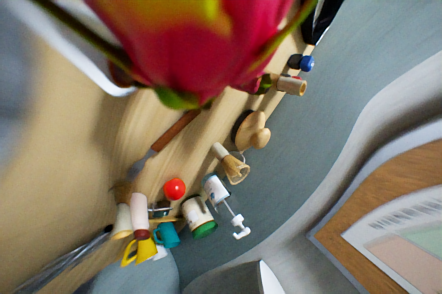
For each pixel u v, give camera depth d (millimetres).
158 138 197
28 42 112
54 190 124
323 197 210
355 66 221
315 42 256
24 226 134
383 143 157
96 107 105
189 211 308
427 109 155
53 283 213
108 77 81
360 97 199
